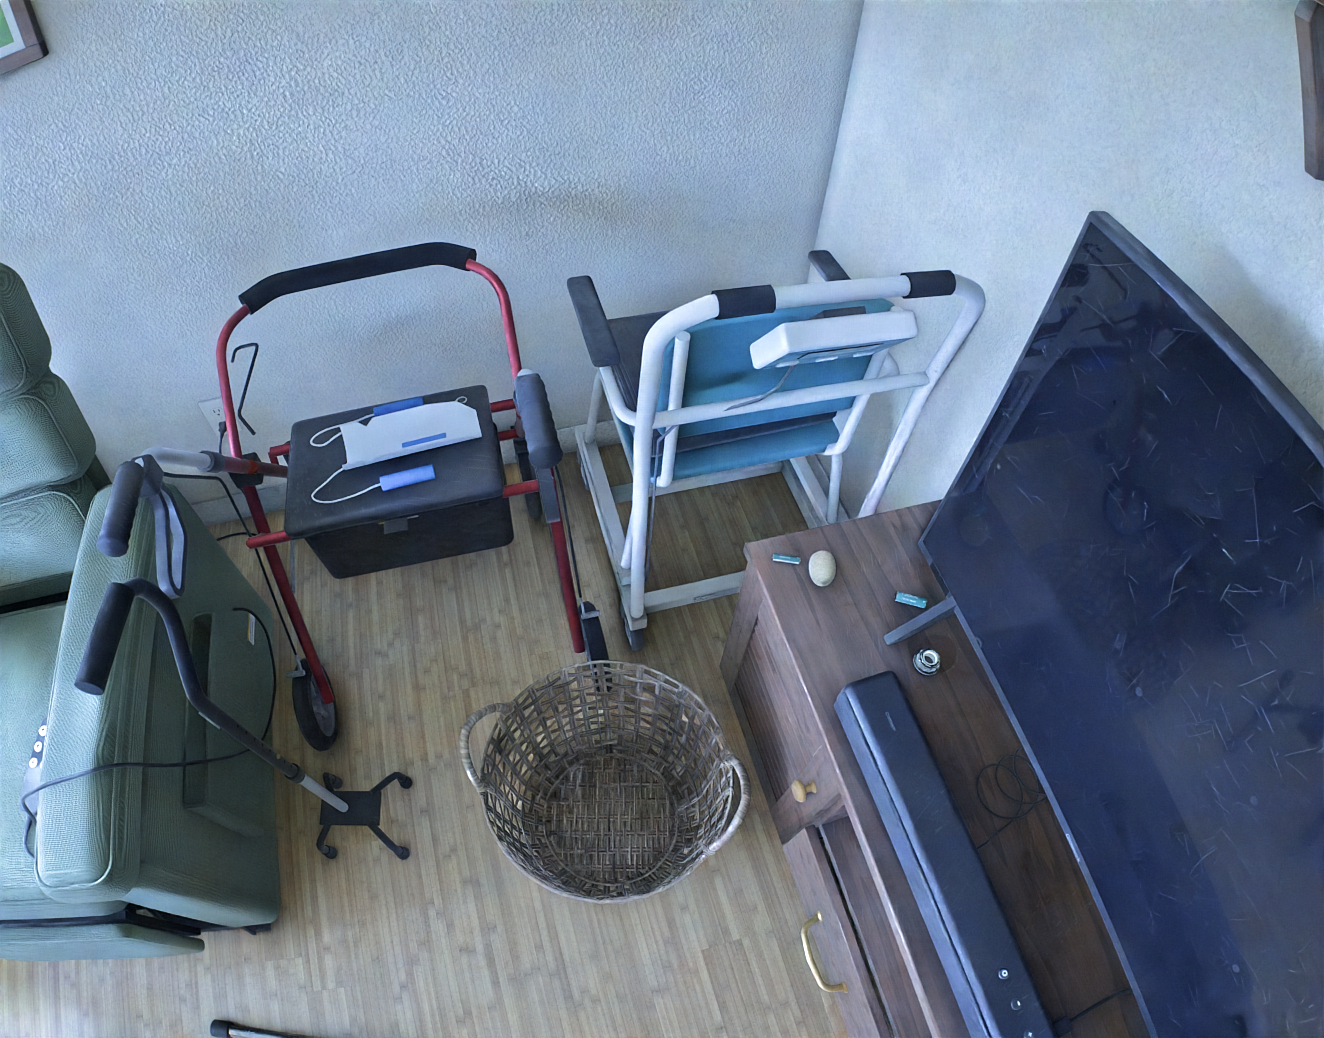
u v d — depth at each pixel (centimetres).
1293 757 43.5
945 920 70.2
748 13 110.0
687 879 127.6
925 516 112.5
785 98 125.8
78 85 83.1
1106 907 67.7
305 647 128.6
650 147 128.2
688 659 156.5
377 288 136.1
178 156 100.2
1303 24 33.5
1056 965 70.8
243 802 98.8
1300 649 42.7
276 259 123.2
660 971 116.7
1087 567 67.0
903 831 76.9
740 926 122.2
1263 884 46.0
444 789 136.0
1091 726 69.1
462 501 113.4
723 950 119.4
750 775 140.8
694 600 149.0
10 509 92.1
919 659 95.3
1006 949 67.4
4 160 86.0
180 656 75.0
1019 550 77.9
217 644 104.4
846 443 126.1
